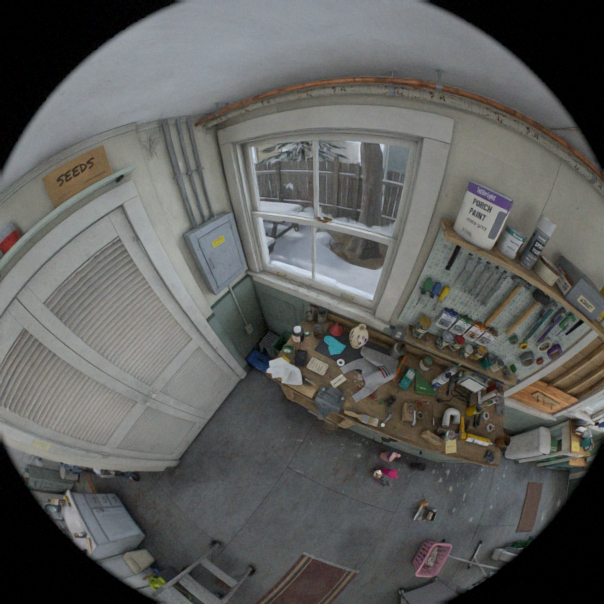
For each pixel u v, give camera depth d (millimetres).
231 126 674
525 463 694
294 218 1029
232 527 876
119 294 645
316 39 137
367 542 739
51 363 324
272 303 1786
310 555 691
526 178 245
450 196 498
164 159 602
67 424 363
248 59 203
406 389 997
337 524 923
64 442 304
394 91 290
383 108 383
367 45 138
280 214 1086
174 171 679
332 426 1626
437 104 282
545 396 556
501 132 209
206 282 1190
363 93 345
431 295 794
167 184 693
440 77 164
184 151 653
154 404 977
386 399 978
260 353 2115
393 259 857
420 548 541
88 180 276
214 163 865
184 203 838
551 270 261
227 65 210
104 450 561
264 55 195
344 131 539
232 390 1918
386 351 1218
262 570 543
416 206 597
